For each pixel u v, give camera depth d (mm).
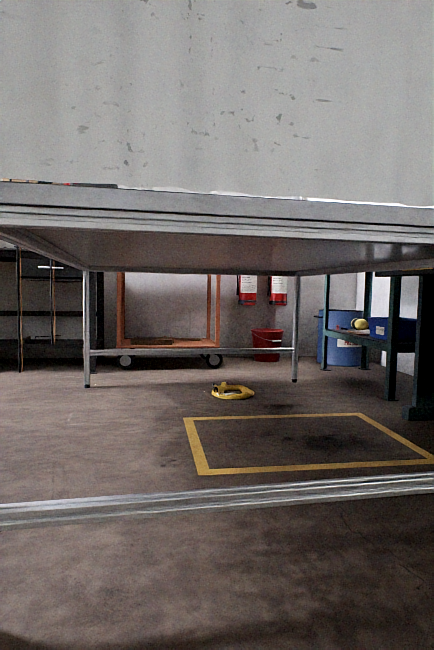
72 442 1584
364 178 719
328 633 720
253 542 976
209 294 3495
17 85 602
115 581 838
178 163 642
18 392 2314
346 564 903
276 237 729
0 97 596
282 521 1067
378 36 703
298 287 2653
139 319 3526
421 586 840
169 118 634
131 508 715
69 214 656
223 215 700
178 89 633
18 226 652
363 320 3006
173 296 3553
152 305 3532
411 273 1737
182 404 2133
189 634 713
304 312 3741
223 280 3606
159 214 683
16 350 3397
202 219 698
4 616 744
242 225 719
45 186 637
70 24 611
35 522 685
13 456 1444
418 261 1531
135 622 736
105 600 787
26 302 3378
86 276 2397
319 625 737
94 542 965
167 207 675
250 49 664
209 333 3522
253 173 685
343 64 693
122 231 693
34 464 1382
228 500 749
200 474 1329
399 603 793
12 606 768
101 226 667
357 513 1113
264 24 671
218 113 653
